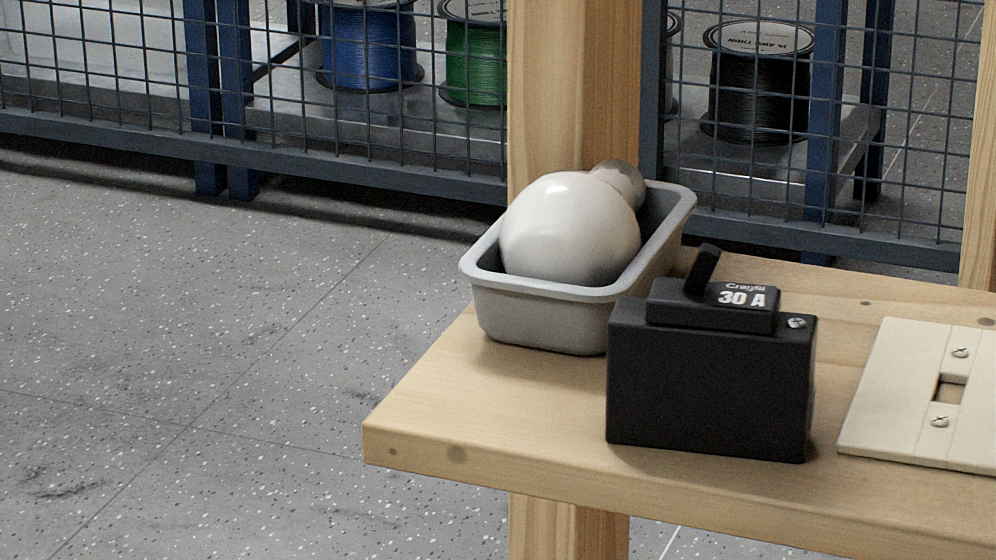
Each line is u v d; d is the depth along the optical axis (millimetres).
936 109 3546
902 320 911
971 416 836
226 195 3238
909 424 830
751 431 811
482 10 3134
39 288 2951
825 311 930
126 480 2489
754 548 2351
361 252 3052
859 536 783
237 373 2725
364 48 2987
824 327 916
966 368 872
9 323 2855
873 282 956
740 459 817
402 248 3063
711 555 2339
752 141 2831
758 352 796
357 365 2742
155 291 2941
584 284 885
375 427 842
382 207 3195
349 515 2417
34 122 3228
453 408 854
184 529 2393
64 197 3235
